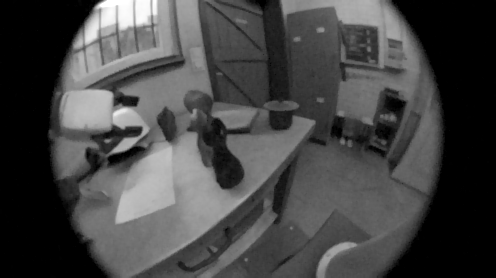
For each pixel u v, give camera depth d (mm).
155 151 289
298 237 595
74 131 51
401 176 539
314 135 1466
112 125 118
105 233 62
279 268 125
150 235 93
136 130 164
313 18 734
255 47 1139
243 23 884
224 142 142
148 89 435
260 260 499
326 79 1030
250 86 1290
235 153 245
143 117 457
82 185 131
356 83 1092
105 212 97
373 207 547
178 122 489
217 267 364
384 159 915
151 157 262
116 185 165
